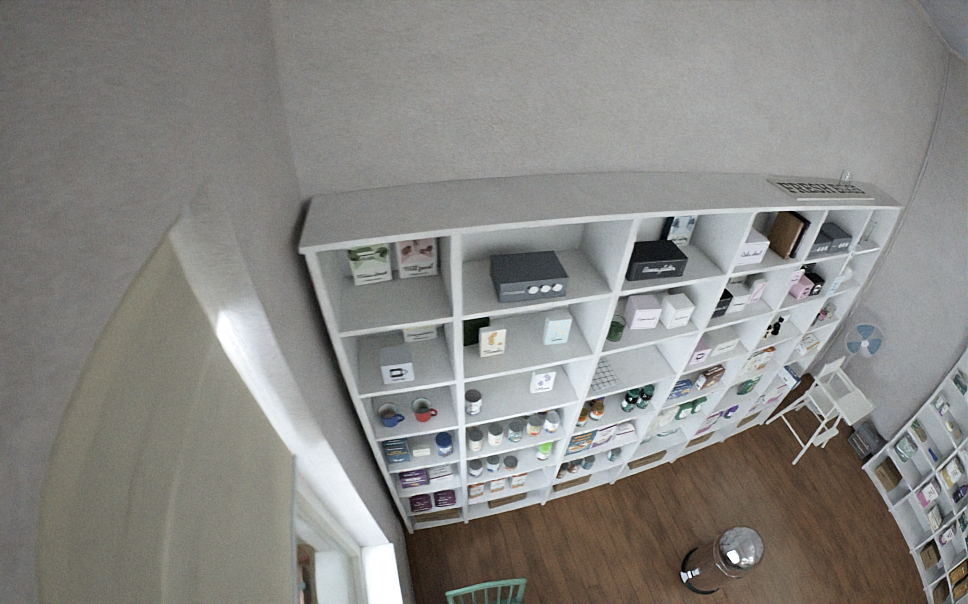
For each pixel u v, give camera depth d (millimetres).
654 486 2813
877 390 2793
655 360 2039
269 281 820
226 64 588
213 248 639
